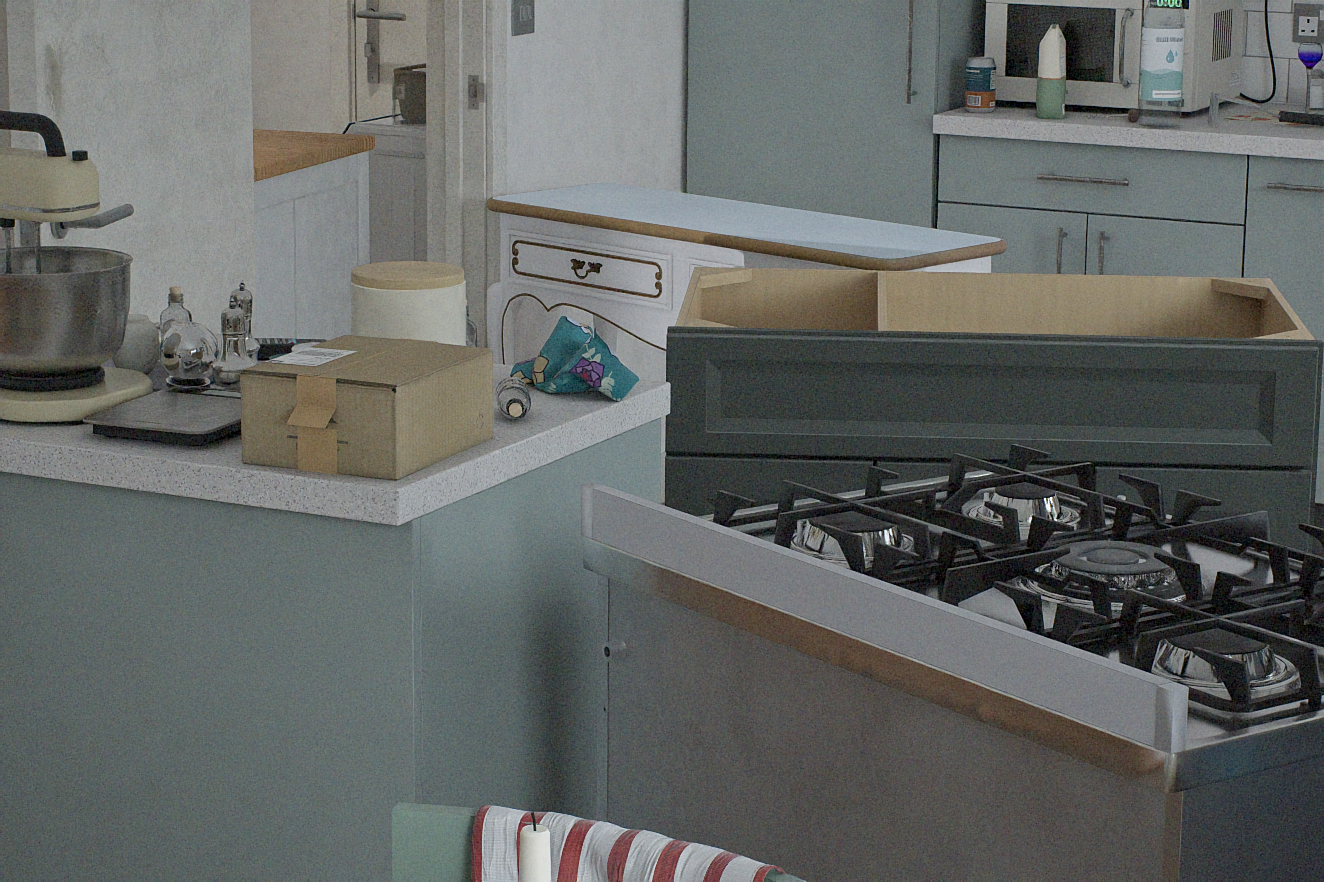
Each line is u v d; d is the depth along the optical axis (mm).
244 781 3529
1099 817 2789
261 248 5945
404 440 3373
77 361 3644
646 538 3288
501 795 3611
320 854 3501
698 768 3295
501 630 3569
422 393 3401
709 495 4459
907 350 4396
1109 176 6598
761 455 4463
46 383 3653
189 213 5088
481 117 6236
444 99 6266
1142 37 6492
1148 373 4383
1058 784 2829
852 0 6782
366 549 3396
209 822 3563
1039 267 6707
